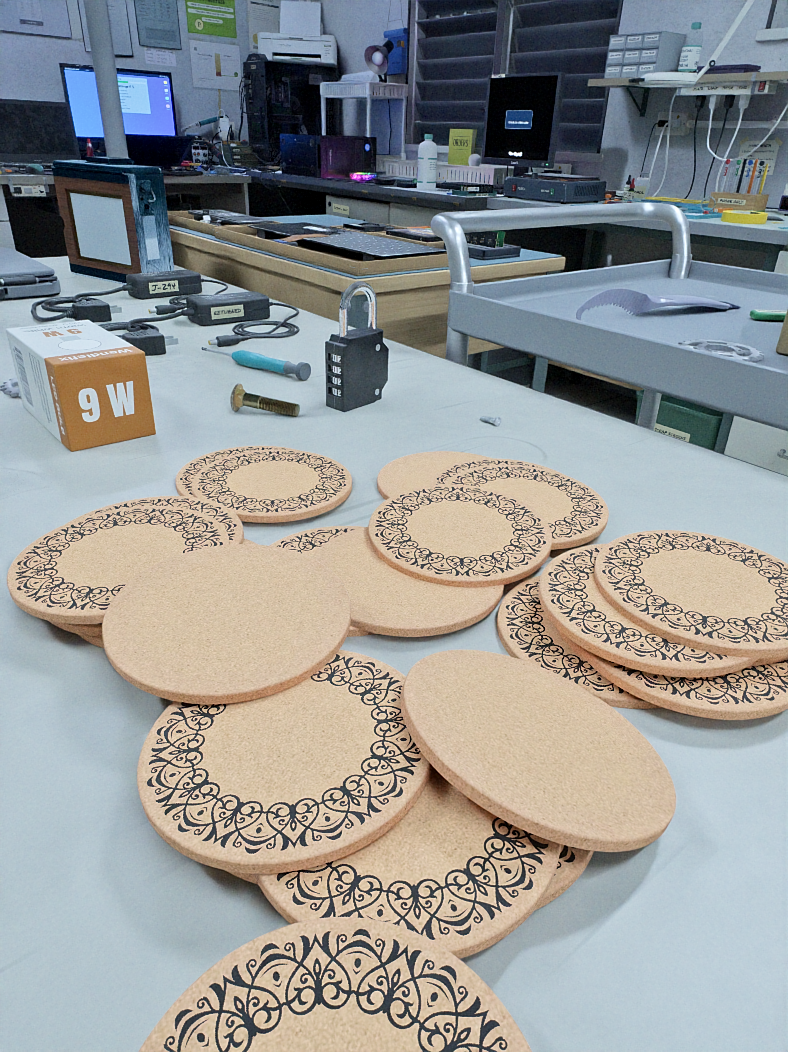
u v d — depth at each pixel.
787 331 0.635
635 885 0.228
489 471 0.468
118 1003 0.193
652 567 0.345
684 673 0.288
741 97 2.280
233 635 0.287
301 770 0.234
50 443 0.522
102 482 0.469
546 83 2.675
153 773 0.236
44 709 0.287
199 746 0.246
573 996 0.198
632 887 0.227
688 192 2.497
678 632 0.300
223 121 3.760
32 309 0.862
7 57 3.277
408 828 0.222
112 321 0.847
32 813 0.244
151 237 0.999
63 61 3.409
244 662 0.274
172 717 0.259
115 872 0.226
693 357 0.567
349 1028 0.172
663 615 0.311
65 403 0.493
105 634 0.285
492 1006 0.176
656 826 0.227
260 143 3.843
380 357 0.609
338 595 0.312
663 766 0.262
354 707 0.259
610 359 0.626
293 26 3.862
